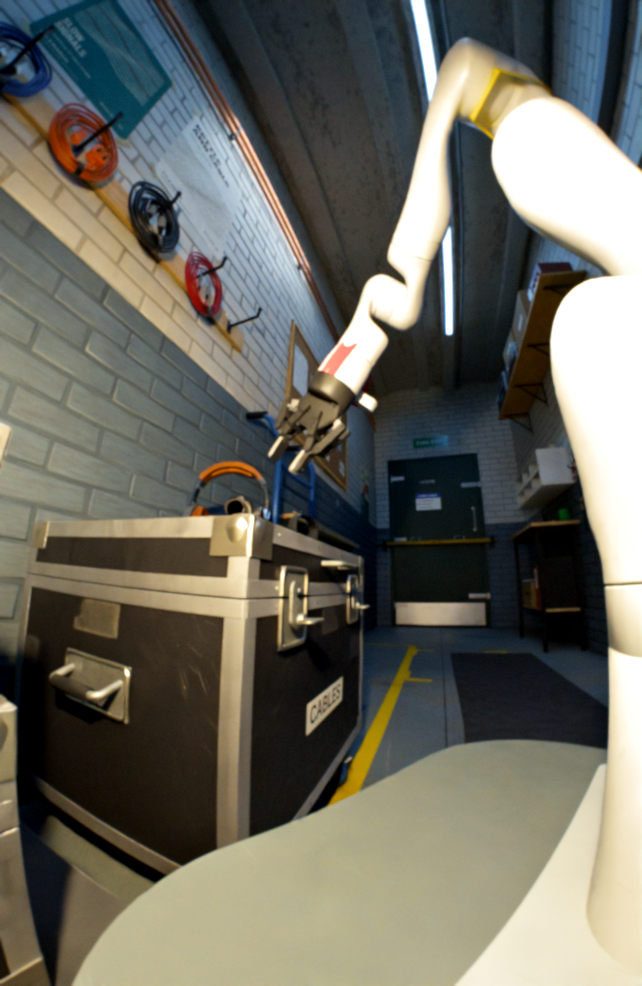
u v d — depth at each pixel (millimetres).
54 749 373
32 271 549
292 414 558
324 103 1489
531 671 1551
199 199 1086
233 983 74
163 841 286
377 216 2242
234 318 1328
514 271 2509
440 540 3835
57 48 444
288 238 1883
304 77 1342
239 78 1335
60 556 465
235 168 1349
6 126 418
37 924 142
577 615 2158
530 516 3388
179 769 306
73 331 656
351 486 3084
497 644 2422
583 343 135
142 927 96
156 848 285
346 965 86
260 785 320
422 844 171
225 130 1256
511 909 106
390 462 4376
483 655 2037
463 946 90
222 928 104
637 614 107
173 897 119
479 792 226
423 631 3324
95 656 385
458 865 148
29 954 91
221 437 1206
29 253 537
